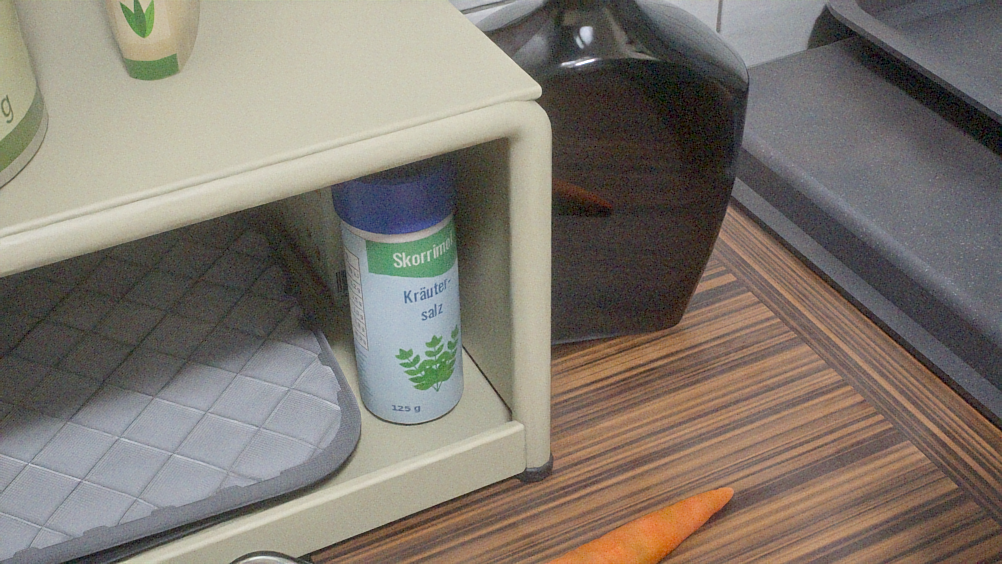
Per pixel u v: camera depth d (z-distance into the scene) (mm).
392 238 463
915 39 749
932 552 490
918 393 559
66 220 367
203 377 516
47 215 365
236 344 531
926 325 581
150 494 469
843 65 733
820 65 733
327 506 477
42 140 394
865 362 575
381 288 477
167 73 424
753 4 754
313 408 502
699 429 544
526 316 469
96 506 464
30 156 386
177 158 387
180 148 391
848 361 576
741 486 518
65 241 366
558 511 510
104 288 560
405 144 401
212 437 490
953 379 556
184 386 512
